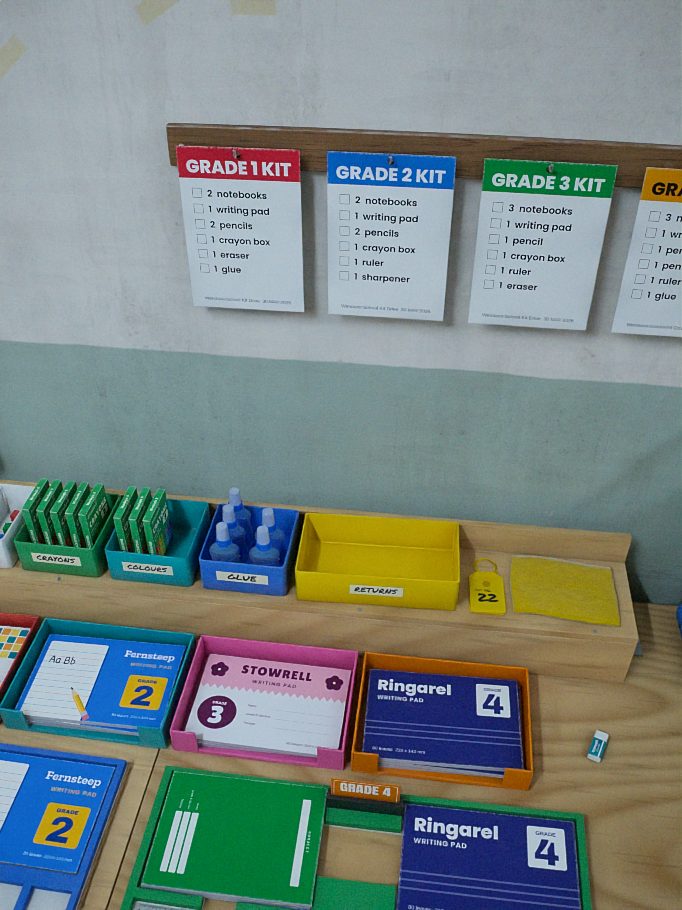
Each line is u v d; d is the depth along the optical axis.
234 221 1.021
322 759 1.087
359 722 1.150
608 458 1.202
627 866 0.993
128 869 0.991
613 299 1.050
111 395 1.248
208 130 0.973
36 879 0.960
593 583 1.220
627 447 1.186
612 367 1.110
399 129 0.956
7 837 1.003
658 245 0.970
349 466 1.273
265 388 1.204
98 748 1.122
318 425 1.233
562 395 1.147
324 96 0.944
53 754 1.092
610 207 0.979
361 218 0.998
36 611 1.280
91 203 1.061
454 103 0.930
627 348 1.090
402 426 1.215
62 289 1.146
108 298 1.145
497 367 1.133
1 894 0.955
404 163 0.950
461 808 1.039
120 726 1.125
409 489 1.286
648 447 1.181
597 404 1.149
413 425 1.211
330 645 1.237
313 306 1.113
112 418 1.275
